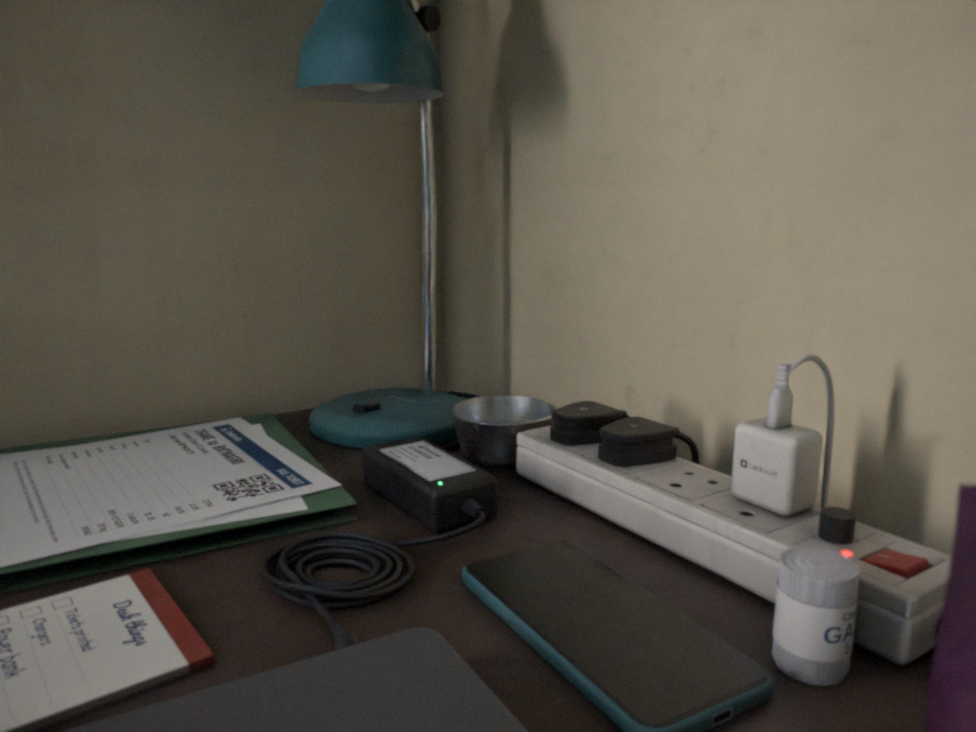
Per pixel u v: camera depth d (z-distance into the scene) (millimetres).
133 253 693
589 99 638
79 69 646
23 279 650
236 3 705
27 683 320
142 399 720
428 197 704
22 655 340
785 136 489
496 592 386
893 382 448
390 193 824
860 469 472
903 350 441
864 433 467
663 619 361
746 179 517
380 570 428
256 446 606
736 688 309
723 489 451
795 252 492
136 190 686
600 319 659
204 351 744
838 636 319
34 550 425
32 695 312
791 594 324
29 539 439
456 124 816
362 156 799
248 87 724
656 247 594
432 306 725
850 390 471
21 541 436
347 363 831
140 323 707
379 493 542
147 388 720
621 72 603
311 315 798
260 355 775
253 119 731
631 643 341
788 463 401
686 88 551
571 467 513
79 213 664
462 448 607
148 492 510
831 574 320
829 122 463
